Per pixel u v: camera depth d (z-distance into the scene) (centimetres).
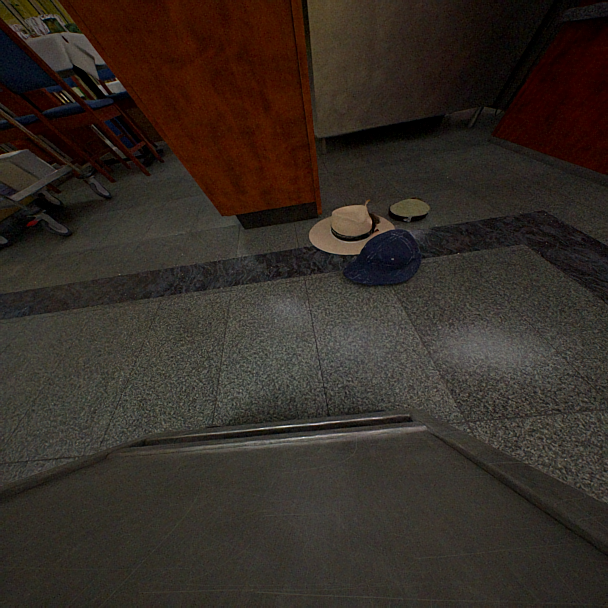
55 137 199.5
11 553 9.6
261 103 47.6
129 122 149.2
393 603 5.9
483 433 35.2
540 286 51.3
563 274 52.6
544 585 5.9
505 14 84.2
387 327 50.2
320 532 8.8
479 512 8.9
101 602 6.8
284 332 53.4
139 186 146.7
